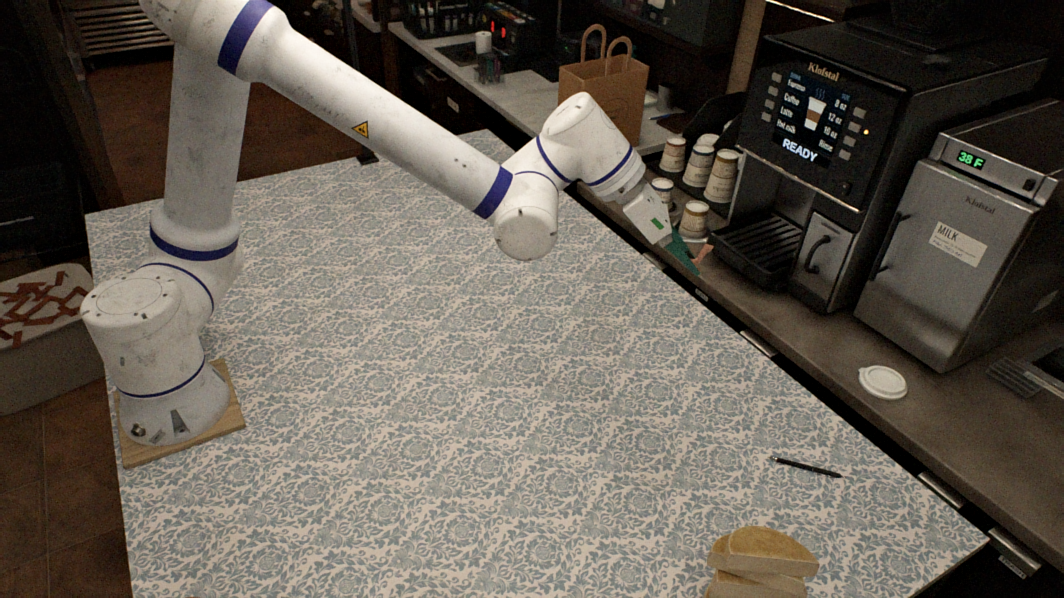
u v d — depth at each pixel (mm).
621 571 1120
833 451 1327
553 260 1820
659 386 1457
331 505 1209
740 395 1440
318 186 2111
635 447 1325
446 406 1400
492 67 2704
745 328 1677
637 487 1251
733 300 1663
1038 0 1494
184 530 1165
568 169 1135
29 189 2927
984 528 1272
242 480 1247
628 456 1307
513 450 1313
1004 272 1290
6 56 2729
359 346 1538
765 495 1243
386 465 1279
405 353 1523
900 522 1205
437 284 1727
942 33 1490
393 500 1219
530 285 1731
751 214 1824
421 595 1082
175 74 1093
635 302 1684
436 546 1149
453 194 1041
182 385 1260
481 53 2853
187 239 1256
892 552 1158
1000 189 1361
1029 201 1296
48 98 2875
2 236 2746
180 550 1136
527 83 2770
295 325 1591
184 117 1122
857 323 1603
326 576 1104
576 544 1157
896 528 1195
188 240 1257
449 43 3144
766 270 1638
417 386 1443
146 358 1187
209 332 1566
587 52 2789
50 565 2049
